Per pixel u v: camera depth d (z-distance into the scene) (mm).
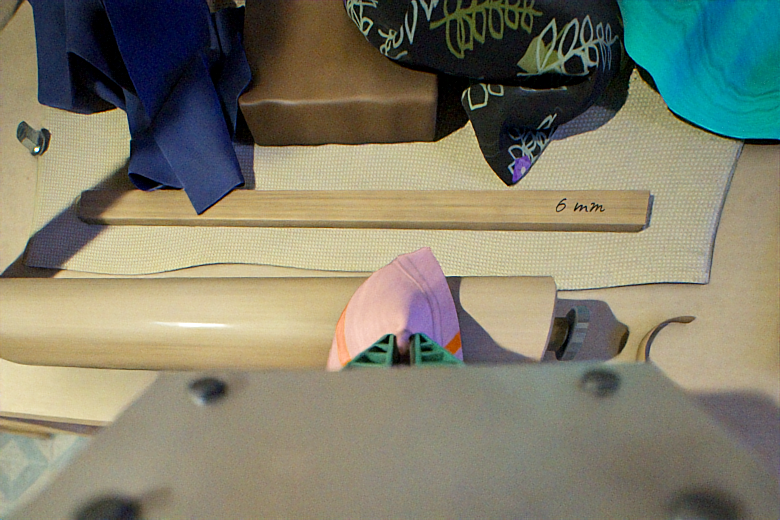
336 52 166
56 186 214
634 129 169
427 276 125
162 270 208
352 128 179
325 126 181
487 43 147
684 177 167
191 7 180
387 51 154
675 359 174
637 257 171
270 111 177
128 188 209
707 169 166
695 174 167
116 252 212
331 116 175
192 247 204
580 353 180
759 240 166
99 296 156
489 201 175
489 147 169
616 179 172
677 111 161
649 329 175
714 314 170
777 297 166
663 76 154
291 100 171
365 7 153
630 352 177
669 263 169
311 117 177
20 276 224
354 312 121
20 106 217
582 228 172
